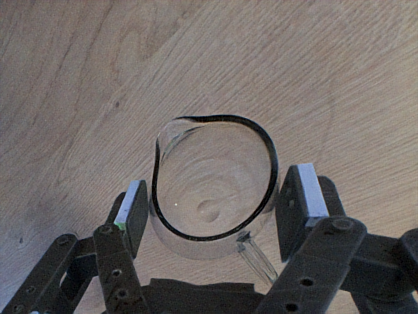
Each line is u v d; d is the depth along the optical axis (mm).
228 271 323
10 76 307
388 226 242
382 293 73
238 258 310
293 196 90
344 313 295
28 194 382
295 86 219
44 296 88
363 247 71
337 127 222
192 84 245
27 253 445
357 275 73
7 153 361
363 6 186
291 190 93
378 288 72
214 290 71
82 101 290
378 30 189
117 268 78
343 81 208
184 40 232
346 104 213
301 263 62
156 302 73
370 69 199
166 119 268
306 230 80
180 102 256
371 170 227
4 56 298
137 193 111
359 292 76
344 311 294
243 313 64
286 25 204
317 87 215
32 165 355
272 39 211
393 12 182
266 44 214
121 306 68
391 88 200
